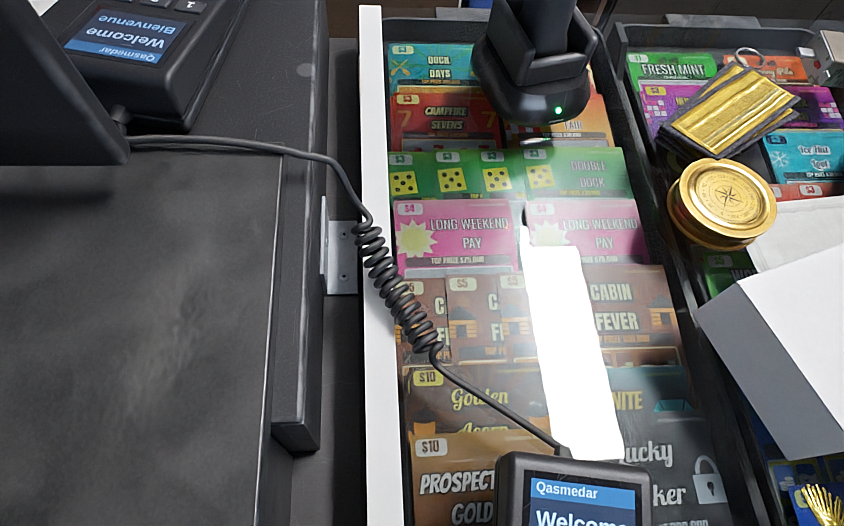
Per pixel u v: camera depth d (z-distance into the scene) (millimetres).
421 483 342
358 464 361
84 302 265
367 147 425
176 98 315
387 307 350
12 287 266
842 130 543
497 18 432
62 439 235
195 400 248
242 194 304
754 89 471
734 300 337
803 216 430
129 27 325
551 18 402
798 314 322
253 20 398
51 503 223
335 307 413
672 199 421
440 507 338
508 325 404
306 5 411
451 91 523
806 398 307
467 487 344
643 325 415
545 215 455
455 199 453
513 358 394
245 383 253
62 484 227
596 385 386
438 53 541
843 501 361
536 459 282
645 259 447
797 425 319
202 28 335
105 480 229
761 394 339
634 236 454
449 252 433
